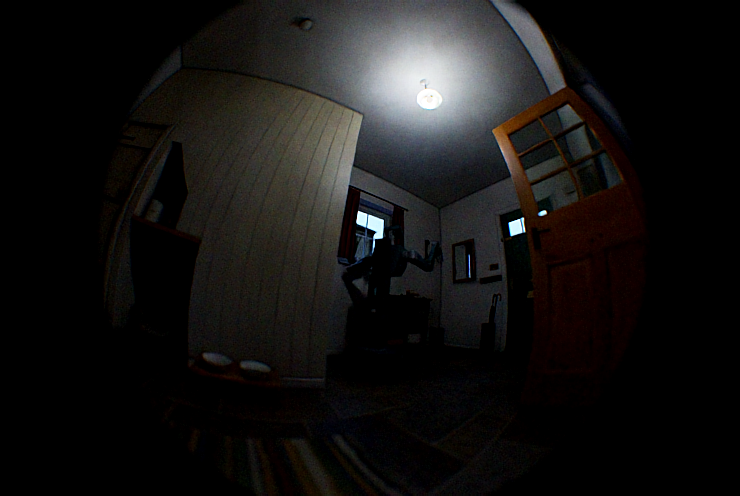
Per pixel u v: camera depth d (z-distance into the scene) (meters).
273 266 1.089
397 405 0.864
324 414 0.685
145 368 0.273
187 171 0.811
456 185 2.934
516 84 1.021
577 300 0.521
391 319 2.524
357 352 1.454
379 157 2.565
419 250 3.118
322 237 1.318
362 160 2.654
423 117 1.812
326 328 1.177
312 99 1.540
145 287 0.711
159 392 0.229
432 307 3.004
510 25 0.446
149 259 0.779
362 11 0.665
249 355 0.854
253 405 0.566
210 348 0.719
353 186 2.593
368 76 1.372
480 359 1.772
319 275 1.244
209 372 0.515
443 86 1.364
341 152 1.578
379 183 2.981
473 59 0.961
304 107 1.466
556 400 0.384
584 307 0.470
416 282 2.924
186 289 1.245
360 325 2.261
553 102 0.627
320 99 1.597
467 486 0.160
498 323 2.115
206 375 0.495
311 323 1.133
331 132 1.571
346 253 2.307
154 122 0.546
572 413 0.246
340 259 2.333
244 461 0.190
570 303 0.556
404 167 2.716
